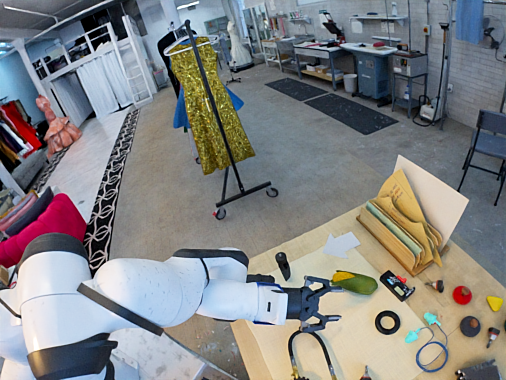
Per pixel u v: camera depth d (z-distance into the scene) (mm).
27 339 200
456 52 2376
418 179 742
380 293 668
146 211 2835
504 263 1283
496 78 2020
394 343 541
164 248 2289
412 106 3090
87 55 6999
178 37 2448
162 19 9598
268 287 504
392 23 3095
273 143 3385
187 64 1907
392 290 649
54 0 4738
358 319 627
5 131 5351
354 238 854
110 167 4174
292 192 2509
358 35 3923
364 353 546
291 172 2776
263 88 5574
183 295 353
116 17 8784
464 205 586
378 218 804
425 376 445
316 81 5207
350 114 3577
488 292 539
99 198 3375
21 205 2162
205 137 2340
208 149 2417
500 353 403
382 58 3260
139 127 5624
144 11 9120
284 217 2265
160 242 2367
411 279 669
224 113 2251
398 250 716
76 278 271
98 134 6366
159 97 7771
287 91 5014
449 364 443
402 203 783
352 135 3101
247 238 2169
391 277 674
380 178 2351
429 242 671
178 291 345
